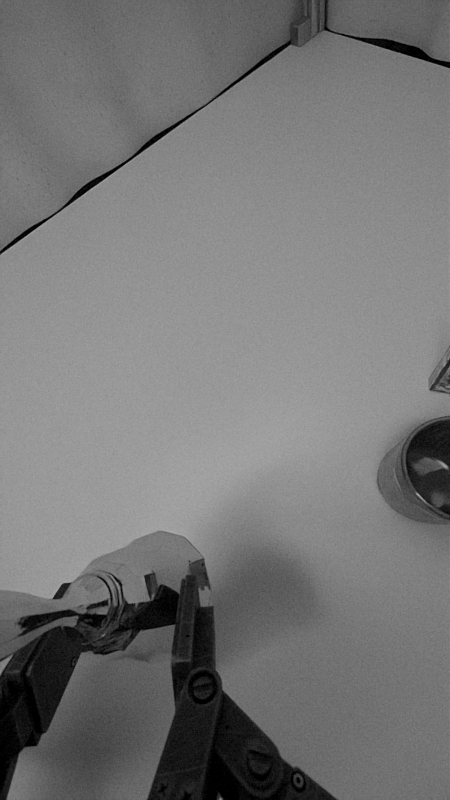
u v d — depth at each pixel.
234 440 0.338
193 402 0.370
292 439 0.321
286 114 0.517
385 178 0.410
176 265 0.461
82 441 0.394
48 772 0.276
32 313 0.516
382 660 0.241
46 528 0.364
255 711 0.251
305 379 0.341
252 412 0.344
